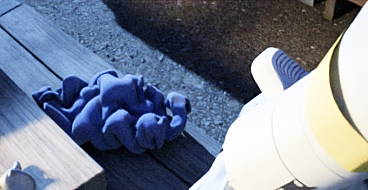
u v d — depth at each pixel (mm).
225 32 2199
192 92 1884
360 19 204
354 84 204
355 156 216
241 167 291
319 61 2020
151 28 2238
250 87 1899
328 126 221
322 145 234
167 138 1051
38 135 681
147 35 2195
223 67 2001
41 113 717
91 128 1031
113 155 1073
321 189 261
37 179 618
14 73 1312
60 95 1175
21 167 624
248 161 284
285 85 330
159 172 1033
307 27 2224
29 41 1432
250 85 1908
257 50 2088
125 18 2313
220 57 2054
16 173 592
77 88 1165
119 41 2164
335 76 221
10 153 654
